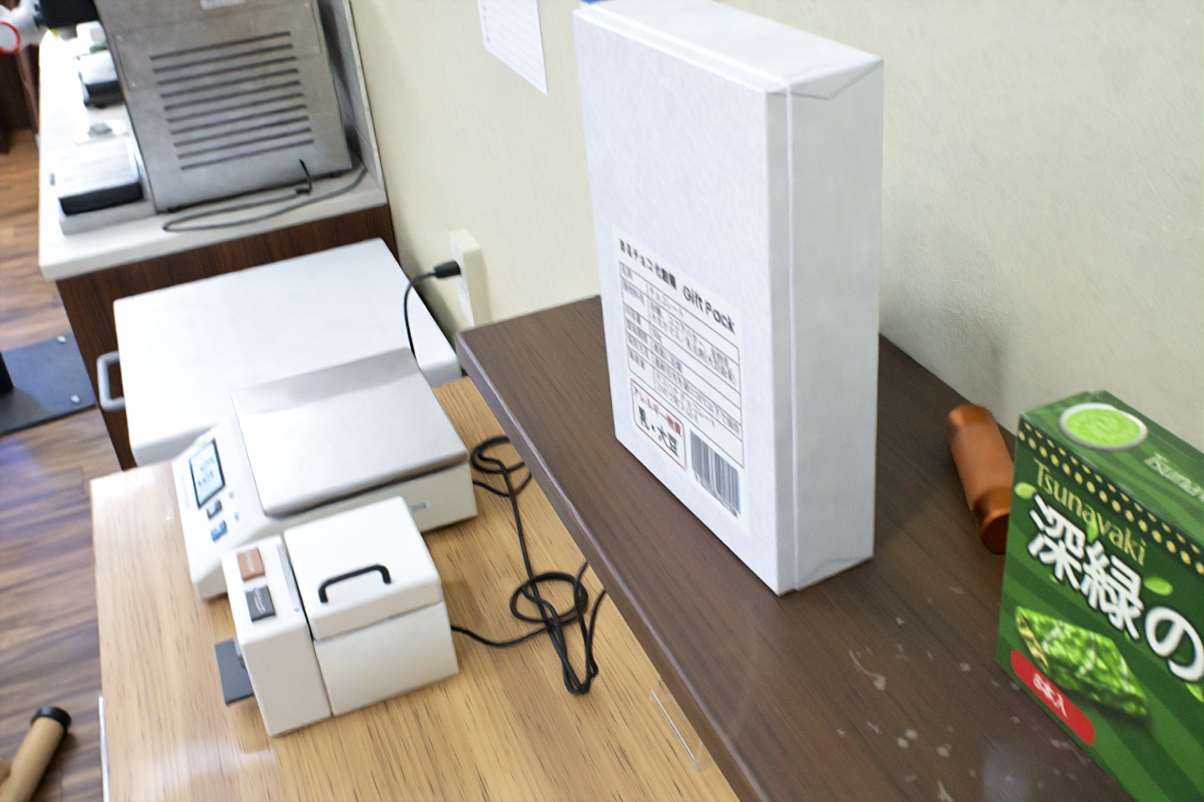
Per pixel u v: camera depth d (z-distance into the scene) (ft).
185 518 4.690
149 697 4.072
